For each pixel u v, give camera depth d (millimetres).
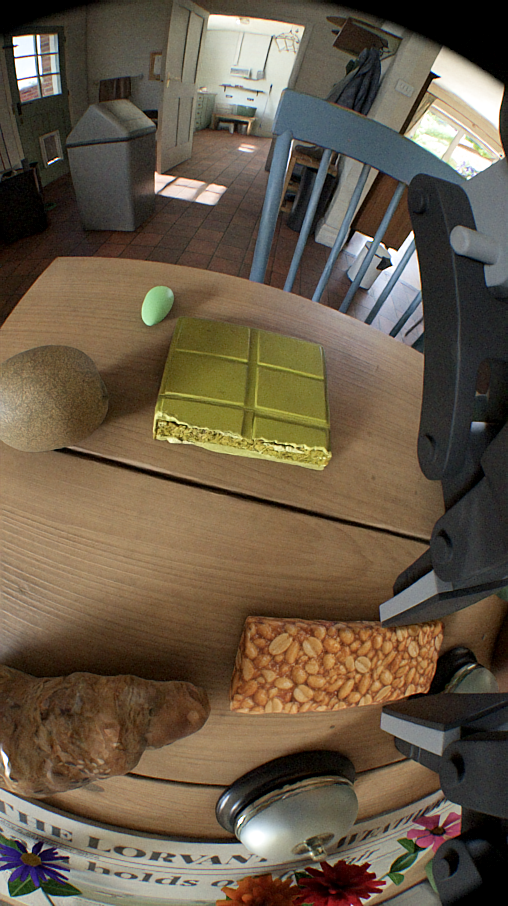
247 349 123
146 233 1193
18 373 75
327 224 1205
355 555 122
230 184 1513
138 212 1096
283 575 116
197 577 113
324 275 370
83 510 114
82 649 99
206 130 2443
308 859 58
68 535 110
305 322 153
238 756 92
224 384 116
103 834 60
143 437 124
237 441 118
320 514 127
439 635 102
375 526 128
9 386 75
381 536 126
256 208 1401
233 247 1216
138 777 84
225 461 126
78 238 1152
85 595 105
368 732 98
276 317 151
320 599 115
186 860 58
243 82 1357
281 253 1251
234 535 118
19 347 129
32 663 94
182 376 115
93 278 146
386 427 141
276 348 125
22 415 79
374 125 109
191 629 107
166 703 77
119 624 104
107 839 59
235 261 1180
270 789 80
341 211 1077
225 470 125
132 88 747
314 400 120
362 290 1260
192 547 115
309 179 949
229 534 118
